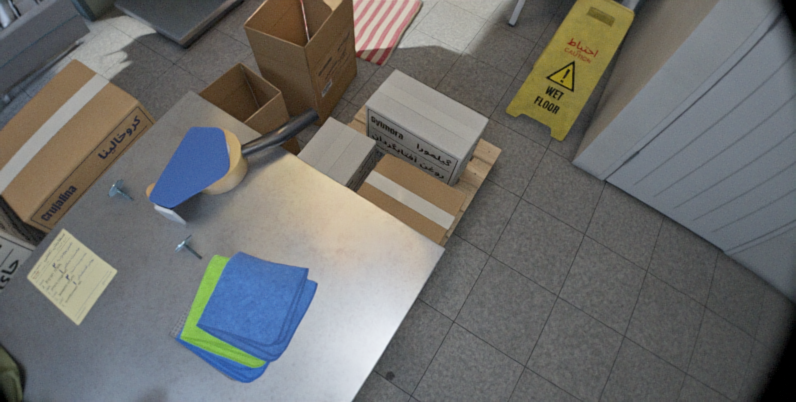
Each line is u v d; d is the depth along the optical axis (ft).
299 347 1.811
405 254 2.026
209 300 1.767
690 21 3.348
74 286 1.881
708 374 4.232
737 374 4.207
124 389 1.682
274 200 2.141
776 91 2.969
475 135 3.886
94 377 1.694
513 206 5.190
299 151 5.431
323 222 2.092
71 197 2.325
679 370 4.268
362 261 2.004
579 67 4.838
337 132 4.265
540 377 4.252
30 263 1.921
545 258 4.882
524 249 4.928
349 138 4.231
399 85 4.145
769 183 3.700
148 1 6.346
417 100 4.060
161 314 1.849
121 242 2.003
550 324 4.520
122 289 1.892
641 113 4.160
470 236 4.986
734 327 4.486
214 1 6.339
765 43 2.749
